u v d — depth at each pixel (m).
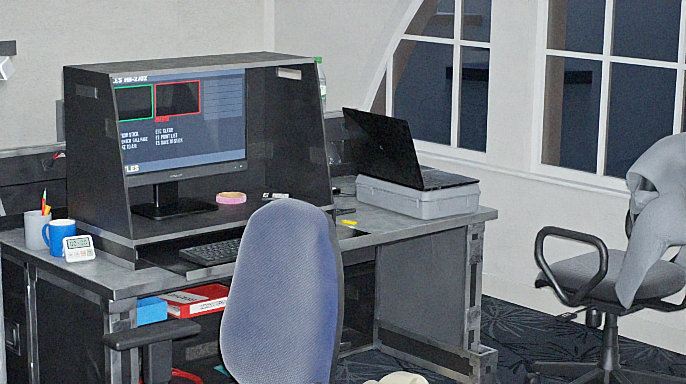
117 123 3.362
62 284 3.473
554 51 5.461
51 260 3.499
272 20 6.748
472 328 4.299
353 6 6.264
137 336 3.071
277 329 2.989
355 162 4.610
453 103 5.964
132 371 3.373
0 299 2.016
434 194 4.011
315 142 3.877
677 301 5.022
